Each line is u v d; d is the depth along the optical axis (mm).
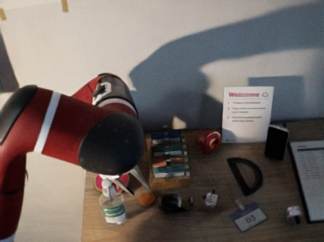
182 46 1201
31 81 1258
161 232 1145
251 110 1278
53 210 1734
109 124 649
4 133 625
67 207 1722
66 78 1259
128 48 1197
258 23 1157
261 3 1112
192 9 1118
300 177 1228
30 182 1597
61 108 634
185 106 1363
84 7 1096
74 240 1912
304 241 1099
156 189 1251
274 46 1214
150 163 1273
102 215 1197
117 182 1188
